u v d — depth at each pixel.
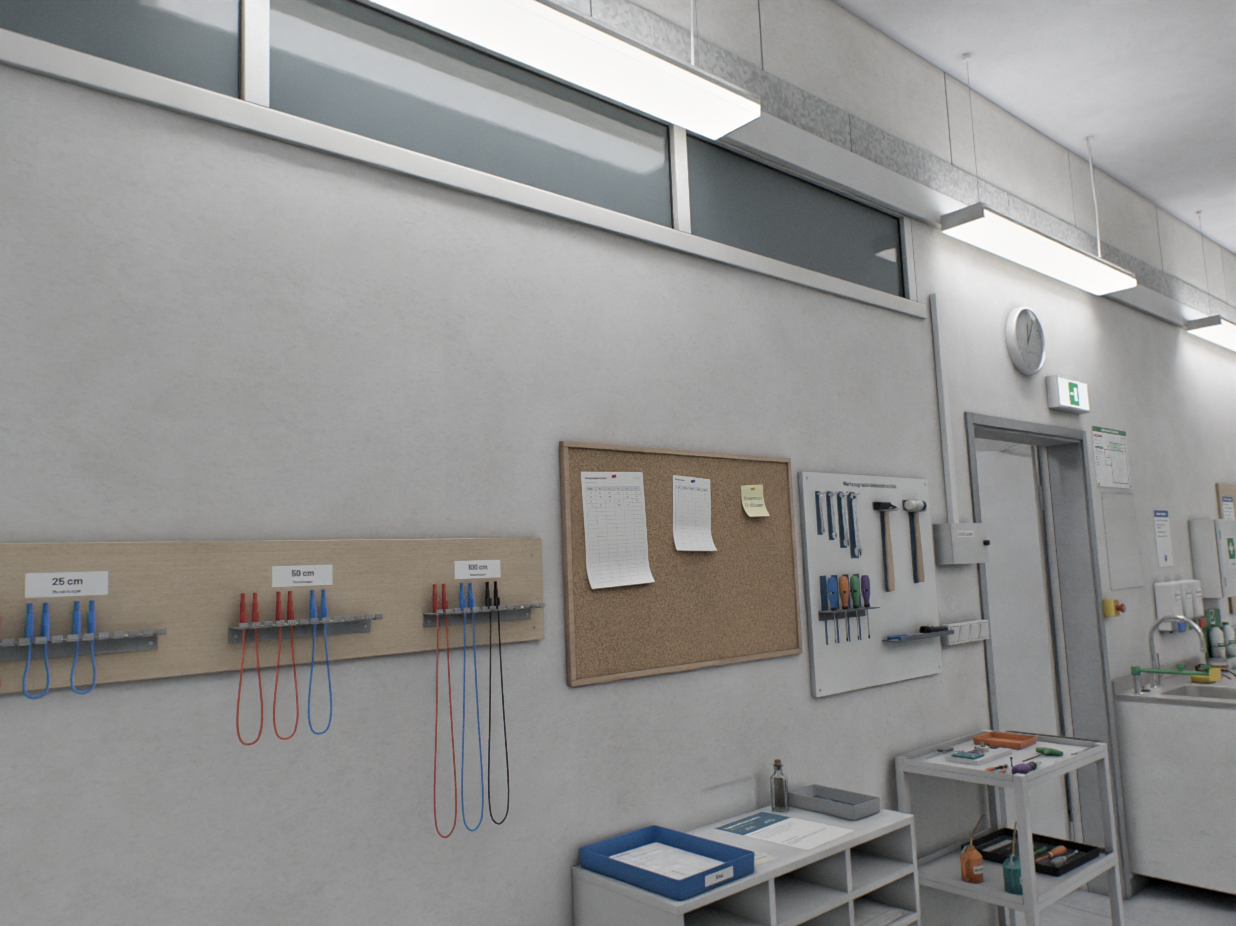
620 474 2.342
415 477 1.972
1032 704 4.355
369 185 1.977
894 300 3.305
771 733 2.635
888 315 3.301
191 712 1.627
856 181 3.205
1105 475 4.424
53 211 1.571
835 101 3.206
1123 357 4.763
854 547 2.974
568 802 2.141
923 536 3.257
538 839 2.075
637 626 2.325
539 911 2.056
